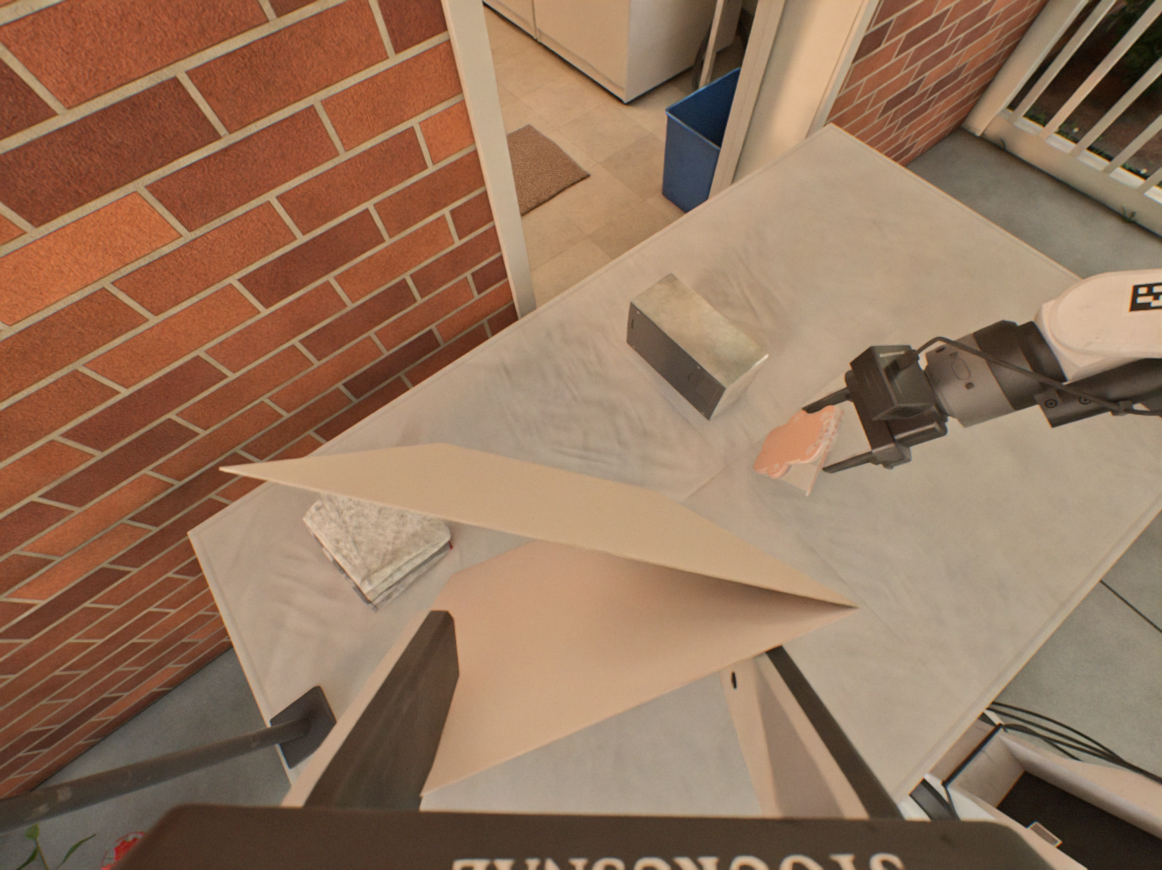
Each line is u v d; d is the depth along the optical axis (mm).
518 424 667
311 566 603
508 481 160
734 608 111
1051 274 722
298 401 813
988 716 626
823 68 1106
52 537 703
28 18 356
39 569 730
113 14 381
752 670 93
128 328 560
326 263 659
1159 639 1205
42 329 507
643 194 1930
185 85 439
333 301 711
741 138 1385
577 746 511
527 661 126
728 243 779
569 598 159
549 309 744
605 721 519
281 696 545
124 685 1122
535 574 201
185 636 1133
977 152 1928
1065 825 501
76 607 838
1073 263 1685
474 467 178
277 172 539
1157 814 436
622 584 152
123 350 575
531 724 97
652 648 108
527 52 2366
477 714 109
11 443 571
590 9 1949
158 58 415
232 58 445
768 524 594
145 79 419
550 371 699
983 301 709
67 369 551
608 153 2039
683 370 621
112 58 398
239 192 530
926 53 1318
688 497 613
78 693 1029
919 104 1552
